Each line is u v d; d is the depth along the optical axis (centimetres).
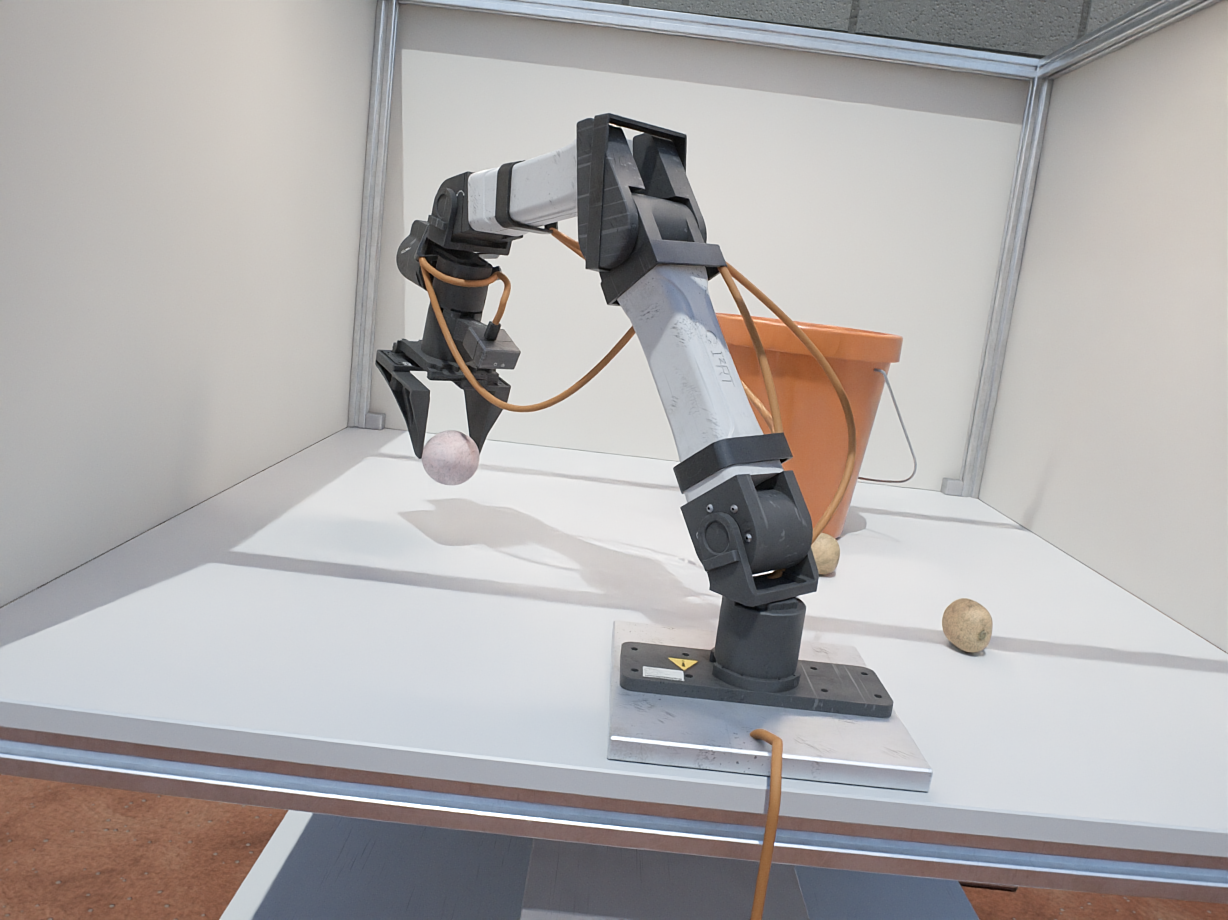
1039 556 127.2
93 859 166.0
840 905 141.4
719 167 157.3
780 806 58.8
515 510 119.3
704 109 155.6
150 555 86.9
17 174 67.4
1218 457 100.0
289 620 75.8
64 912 152.0
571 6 150.1
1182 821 59.8
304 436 140.1
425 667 70.1
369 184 155.1
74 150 74.1
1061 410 137.2
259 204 112.9
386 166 157.0
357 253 156.5
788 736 62.2
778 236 159.3
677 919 97.7
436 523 109.1
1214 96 107.4
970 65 151.3
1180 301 110.2
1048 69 147.2
